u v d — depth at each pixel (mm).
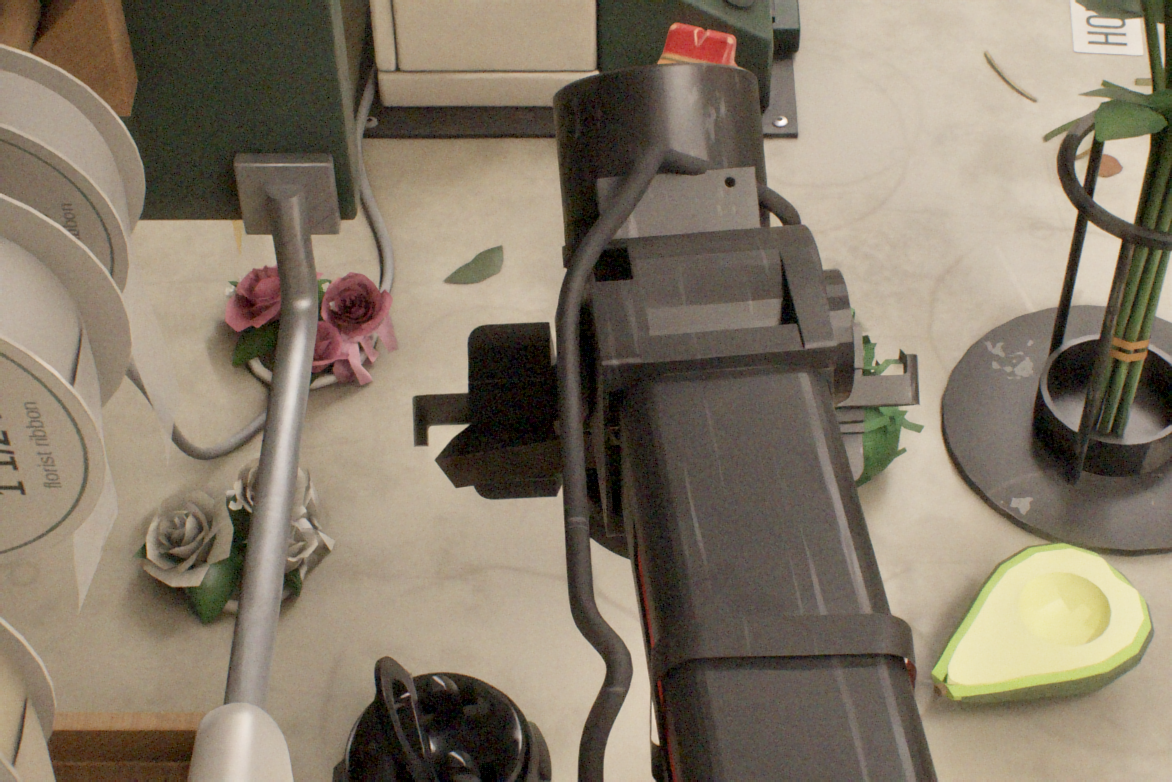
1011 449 1070
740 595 482
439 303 1150
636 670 993
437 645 1003
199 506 1021
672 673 470
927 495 1059
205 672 995
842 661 466
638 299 554
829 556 490
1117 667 948
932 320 1137
